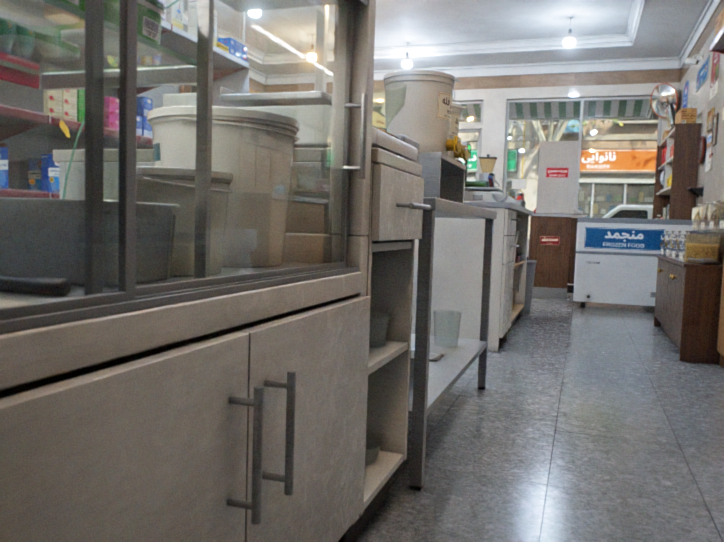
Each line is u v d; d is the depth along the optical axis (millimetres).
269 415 910
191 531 737
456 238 3933
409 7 8140
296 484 1014
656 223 5998
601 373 3394
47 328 550
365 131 1264
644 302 6071
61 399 540
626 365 3621
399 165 1502
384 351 1598
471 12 8253
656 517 1689
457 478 1909
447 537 1544
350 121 1306
